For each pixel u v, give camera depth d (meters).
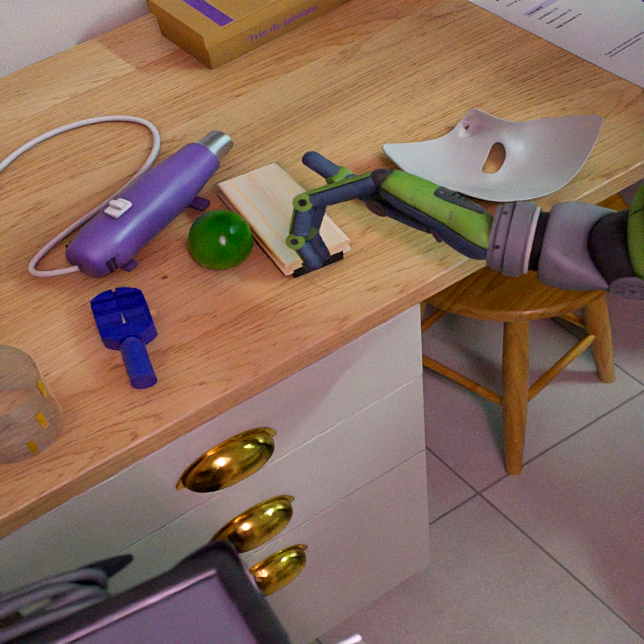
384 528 1.438
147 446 0.978
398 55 1.250
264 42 1.276
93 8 1.302
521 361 1.587
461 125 1.162
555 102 1.185
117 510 1.027
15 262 1.104
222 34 1.226
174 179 1.089
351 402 1.138
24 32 1.274
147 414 0.983
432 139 1.166
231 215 1.048
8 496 0.943
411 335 1.109
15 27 1.263
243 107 1.218
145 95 1.241
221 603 0.609
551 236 0.867
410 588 1.693
